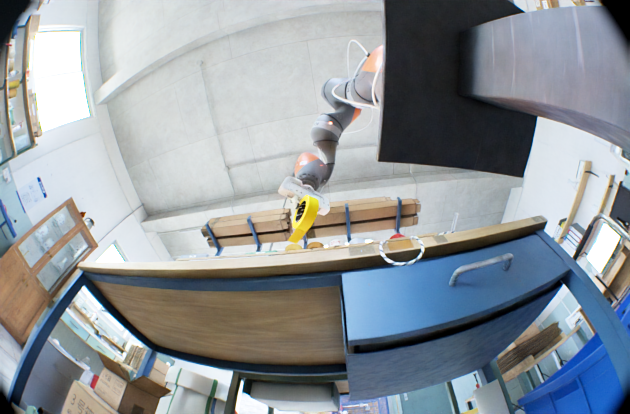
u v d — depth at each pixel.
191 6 1.380
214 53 1.799
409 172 2.613
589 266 1.002
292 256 0.356
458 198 2.794
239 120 2.279
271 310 0.418
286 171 2.645
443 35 0.172
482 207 2.865
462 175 2.491
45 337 0.175
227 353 0.597
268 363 0.623
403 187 2.479
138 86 1.873
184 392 0.659
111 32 1.247
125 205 2.522
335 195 2.559
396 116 0.241
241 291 0.386
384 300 0.266
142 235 2.864
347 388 0.884
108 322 1.797
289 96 2.141
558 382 0.149
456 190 2.470
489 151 0.254
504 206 2.836
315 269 0.346
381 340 0.226
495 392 0.291
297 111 2.238
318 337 0.486
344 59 1.897
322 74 2.001
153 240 3.127
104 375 0.312
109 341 1.647
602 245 0.746
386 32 0.182
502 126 0.229
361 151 2.488
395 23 0.173
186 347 0.621
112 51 1.448
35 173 0.848
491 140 0.244
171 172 2.618
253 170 2.635
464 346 0.262
